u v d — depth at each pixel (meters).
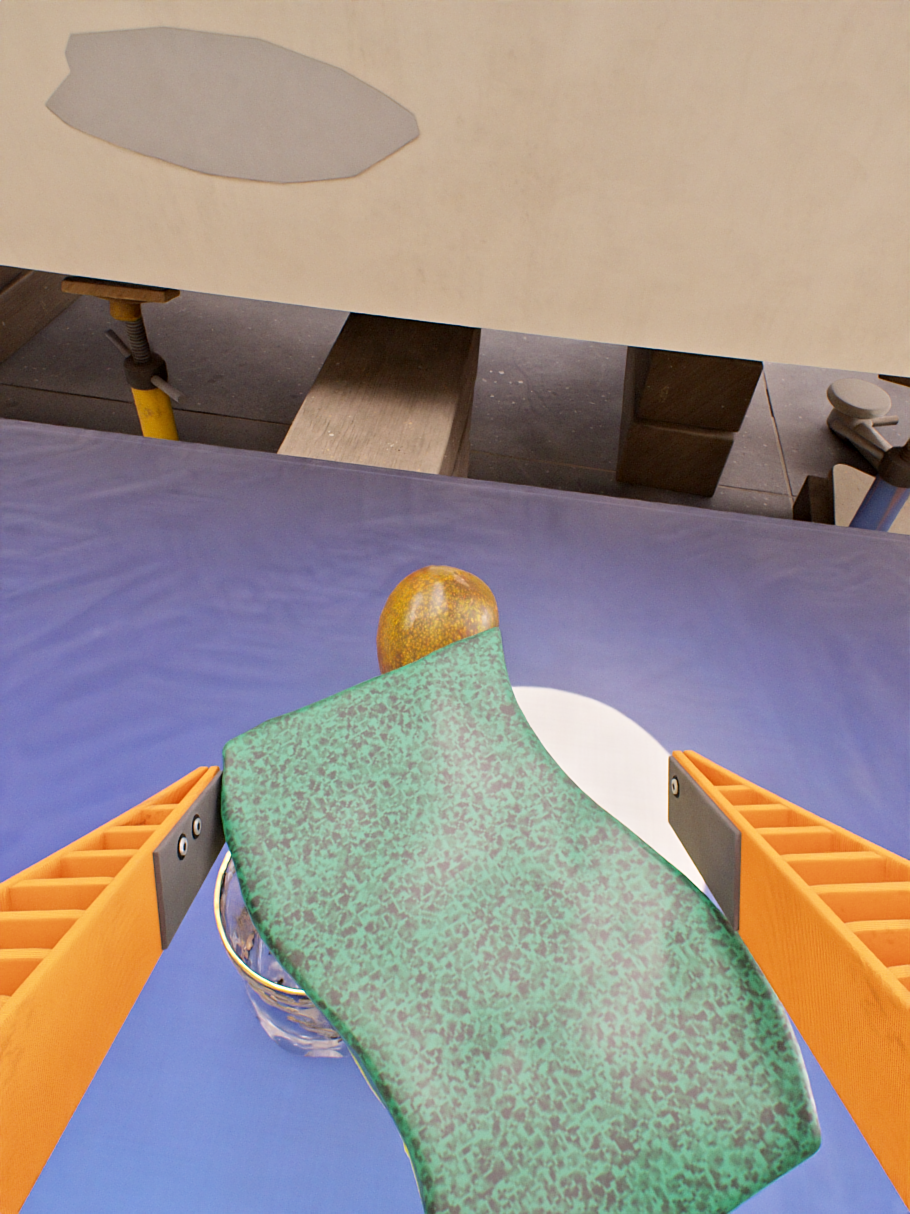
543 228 0.938
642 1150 0.120
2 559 0.580
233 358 2.465
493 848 0.148
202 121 0.886
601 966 0.135
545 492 0.669
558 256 0.964
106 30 0.823
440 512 0.644
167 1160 0.340
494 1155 0.122
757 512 2.088
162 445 0.684
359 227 0.967
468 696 0.166
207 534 0.610
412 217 0.948
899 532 1.898
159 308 2.655
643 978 0.133
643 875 0.143
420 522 0.634
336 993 0.136
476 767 0.158
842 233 0.901
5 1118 0.084
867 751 0.506
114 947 0.113
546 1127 0.123
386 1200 0.335
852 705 0.531
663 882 0.142
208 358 2.457
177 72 0.847
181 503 0.634
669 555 0.624
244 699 0.507
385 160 0.897
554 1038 0.131
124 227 1.012
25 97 0.892
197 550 0.598
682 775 0.156
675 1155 0.120
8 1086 0.085
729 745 0.504
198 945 0.402
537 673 0.535
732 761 0.495
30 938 0.107
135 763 0.471
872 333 0.994
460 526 0.633
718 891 0.137
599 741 0.500
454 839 0.150
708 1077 0.125
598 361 2.578
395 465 1.157
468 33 0.786
